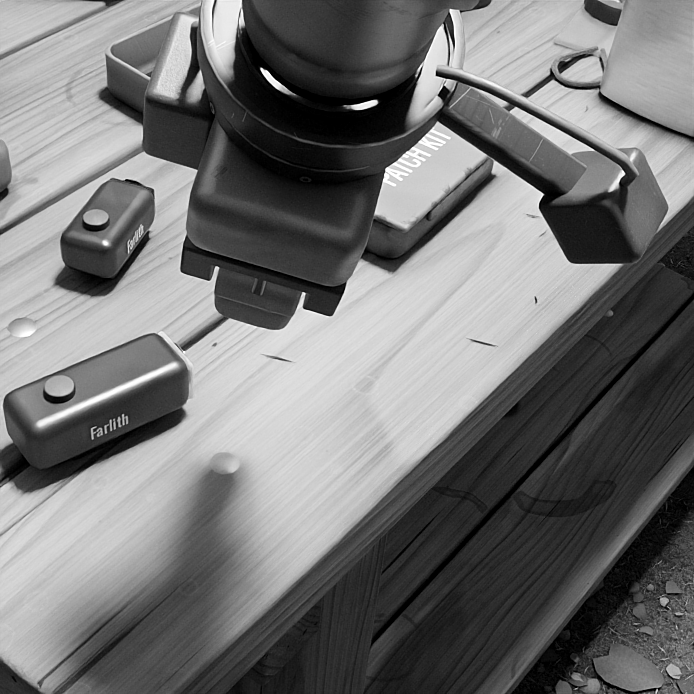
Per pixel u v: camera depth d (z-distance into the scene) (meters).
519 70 0.821
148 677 0.483
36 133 0.733
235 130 0.341
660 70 0.761
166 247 0.667
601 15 0.864
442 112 0.335
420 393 0.603
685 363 1.428
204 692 0.500
